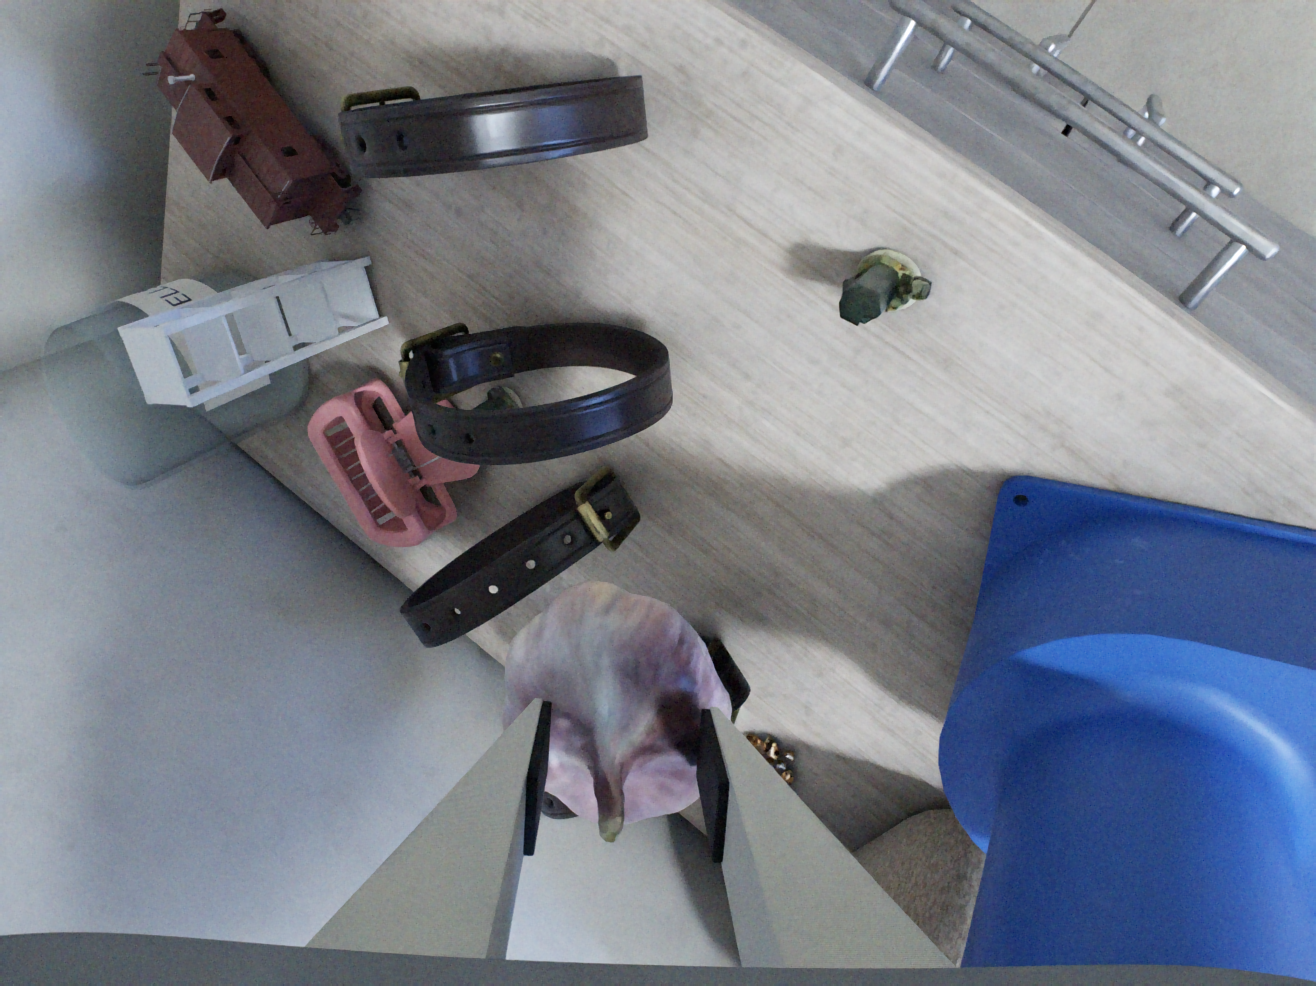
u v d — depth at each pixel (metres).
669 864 0.482
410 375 0.322
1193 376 0.263
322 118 0.385
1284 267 0.561
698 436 0.364
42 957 0.071
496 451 0.282
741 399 0.346
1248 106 0.845
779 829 0.134
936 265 0.286
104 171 0.488
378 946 0.100
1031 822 0.220
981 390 0.298
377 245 0.404
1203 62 0.846
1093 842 0.201
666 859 0.483
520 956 0.415
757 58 0.283
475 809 0.134
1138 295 0.261
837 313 0.310
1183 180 0.314
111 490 0.493
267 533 0.519
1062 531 0.300
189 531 0.497
